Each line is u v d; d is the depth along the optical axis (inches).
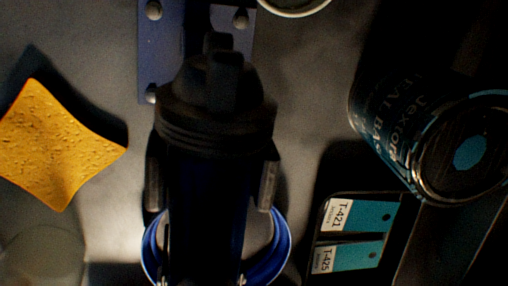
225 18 13.18
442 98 11.07
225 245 5.35
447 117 10.81
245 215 5.35
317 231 17.11
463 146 11.47
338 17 14.04
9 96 13.47
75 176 14.68
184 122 4.37
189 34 12.12
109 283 18.40
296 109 15.57
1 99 13.48
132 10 12.79
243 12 13.14
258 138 4.71
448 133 11.19
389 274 19.86
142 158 15.49
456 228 16.81
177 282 5.60
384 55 14.93
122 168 15.56
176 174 4.92
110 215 16.55
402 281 20.55
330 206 17.71
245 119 4.43
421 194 12.19
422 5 14.34
